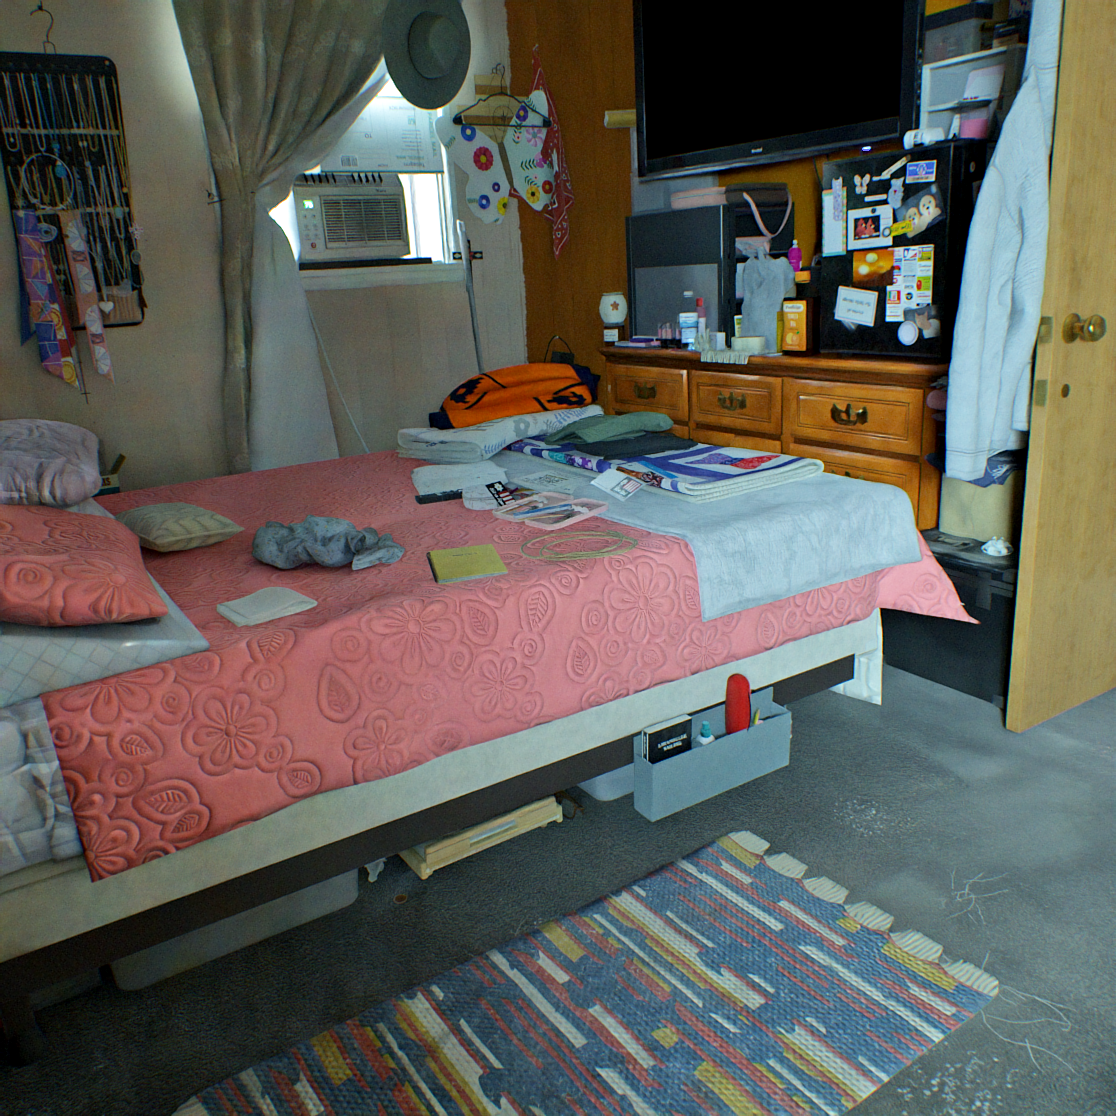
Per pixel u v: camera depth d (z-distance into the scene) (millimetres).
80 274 2880
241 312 3090
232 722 1461
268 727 1491
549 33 3578
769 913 1705
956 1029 1434
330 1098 1374
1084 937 1606
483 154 3498
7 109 2726
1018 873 1779
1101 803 1983
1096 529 2251
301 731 1525
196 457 3225
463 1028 1487
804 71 2992
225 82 2927
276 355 3113
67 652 1383
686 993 1531
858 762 2199
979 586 2384
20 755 1332
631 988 1548
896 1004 1483
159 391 3120
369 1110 1350
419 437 2920
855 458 2939
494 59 3486
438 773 1720
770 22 3045
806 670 2190
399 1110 1347
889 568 2244
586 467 2502
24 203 2797
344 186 3224
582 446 2655
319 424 3235
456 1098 1361
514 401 3036
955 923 1658
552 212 3735
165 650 1457
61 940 1422
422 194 3510
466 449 2804
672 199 3635
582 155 3759
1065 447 2110
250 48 2949
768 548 1987
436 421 2976
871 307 2836
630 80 3802
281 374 3126
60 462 2026
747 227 3713
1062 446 2103
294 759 1528
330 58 3100
